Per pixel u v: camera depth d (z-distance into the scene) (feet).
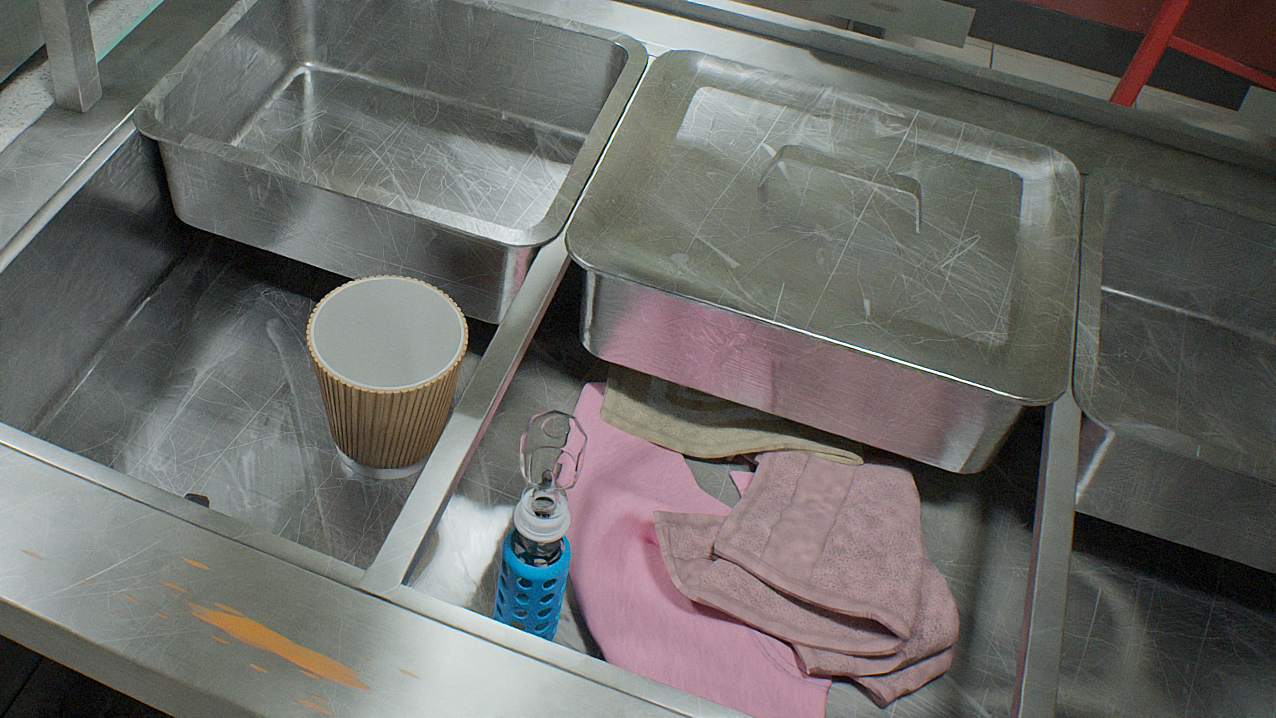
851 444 2.833
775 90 3.138
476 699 1.983
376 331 2.934
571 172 2.902
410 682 2.004
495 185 3.355
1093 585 2.671
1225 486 2.372
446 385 2.689
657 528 2.582
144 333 3.218
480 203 3.303
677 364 2.819
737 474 2.887
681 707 1.971
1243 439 2.728
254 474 2.904
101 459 2.930
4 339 2.761
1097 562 2.714
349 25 3.607
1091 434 2.458
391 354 2.977
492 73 3.501
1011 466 2.915
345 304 2.850
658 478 2.803
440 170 3.397
